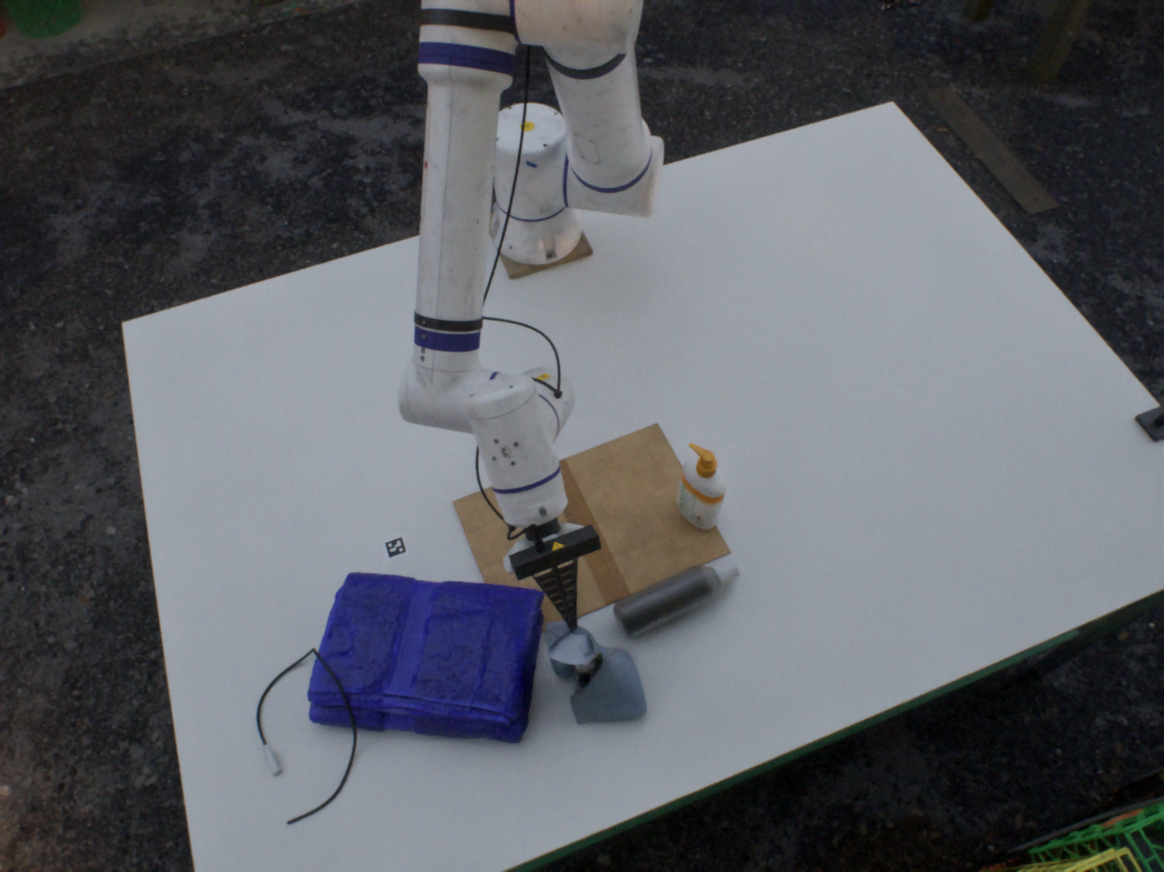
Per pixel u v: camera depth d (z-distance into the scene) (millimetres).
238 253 3110
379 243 3117
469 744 1346
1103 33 3678
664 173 1999
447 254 1181
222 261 3091
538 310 1795
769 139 2052
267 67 3674
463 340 1232
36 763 2196
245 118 3502
